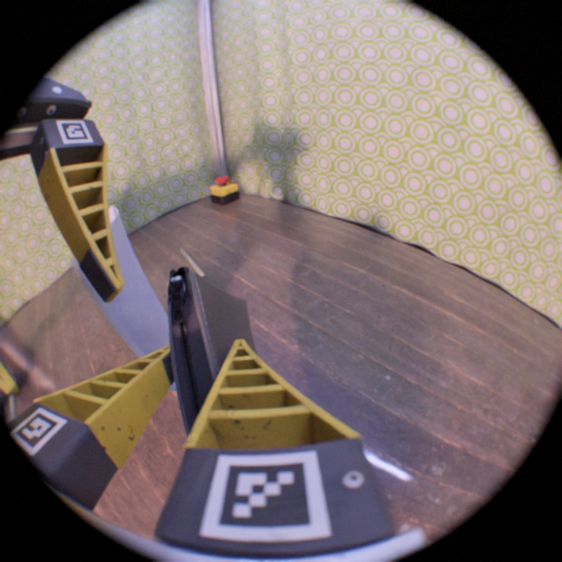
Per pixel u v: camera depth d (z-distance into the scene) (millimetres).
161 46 350
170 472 160
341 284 368
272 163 605
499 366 203
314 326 307
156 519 111
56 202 55
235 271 412
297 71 377
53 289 413
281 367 263
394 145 362
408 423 187
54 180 51
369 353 266
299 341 290
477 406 174
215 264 433
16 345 260
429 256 414
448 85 210
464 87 187
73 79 232
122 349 284
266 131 544
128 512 107
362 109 357
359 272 389
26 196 295
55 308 357
